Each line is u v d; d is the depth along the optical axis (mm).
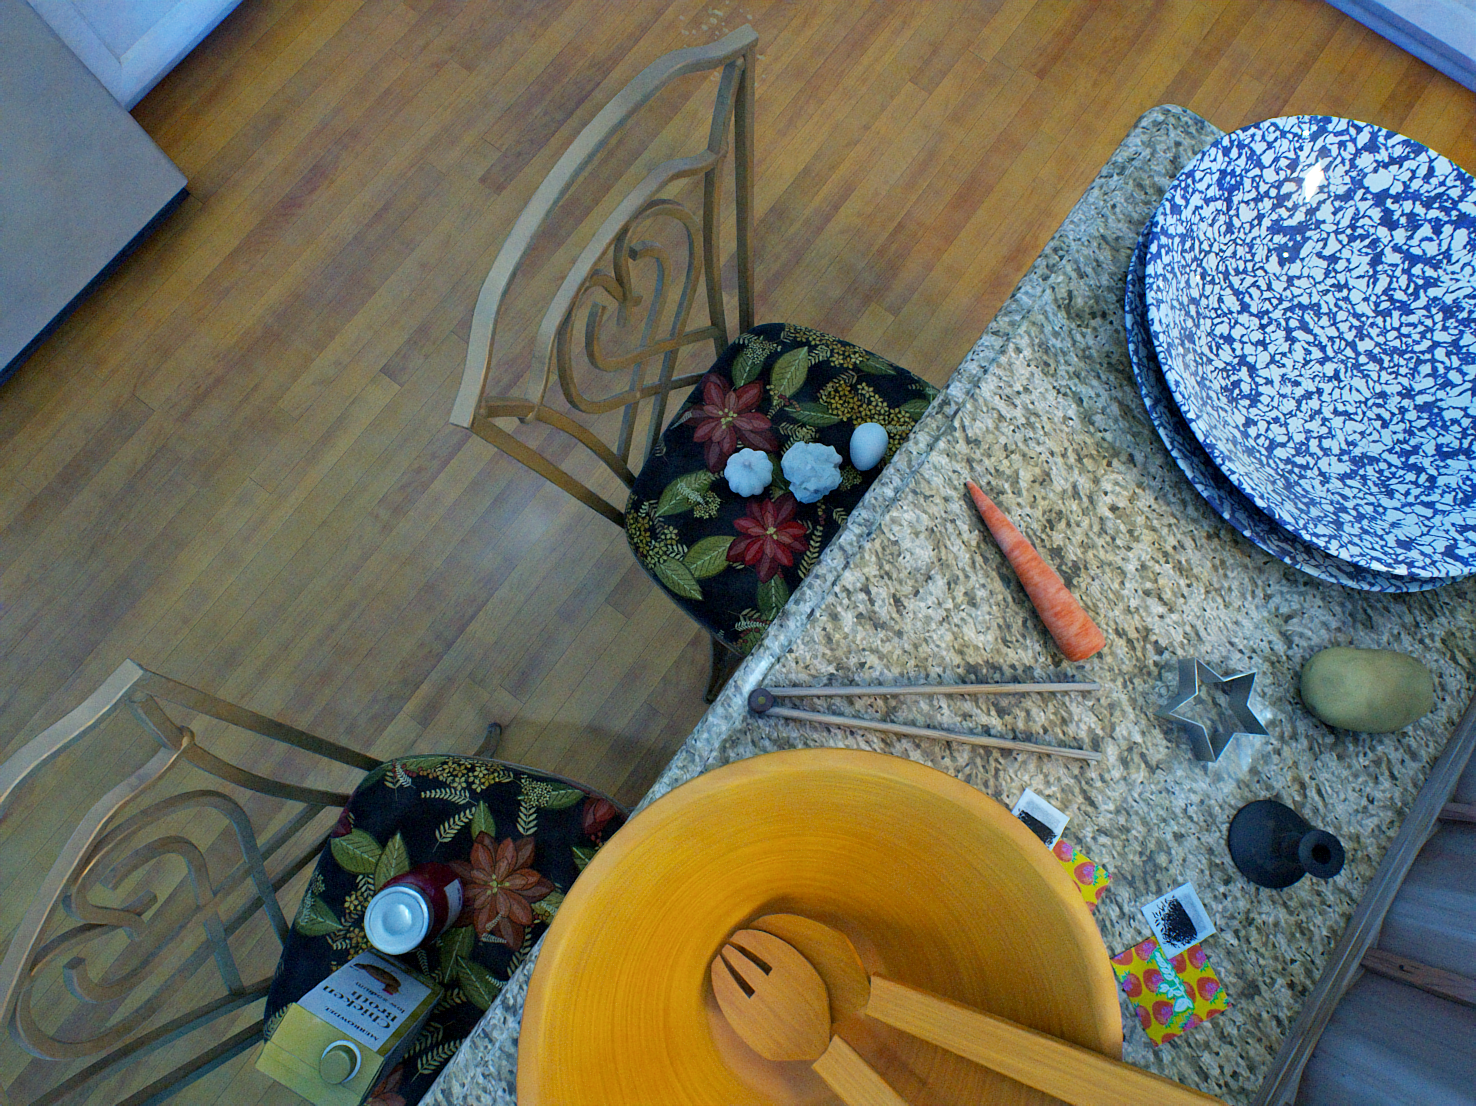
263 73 1782
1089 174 1806
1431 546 640
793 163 1785
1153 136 779
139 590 1570
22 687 1529
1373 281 727
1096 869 649
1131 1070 490
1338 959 636
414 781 937
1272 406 709
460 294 1703
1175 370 653
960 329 1727
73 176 1440
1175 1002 633
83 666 1540
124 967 1448
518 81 1800
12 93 1288
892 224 1766
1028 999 547
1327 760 673
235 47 1791
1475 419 690
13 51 1256
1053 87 1843
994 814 513
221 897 815
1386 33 1891
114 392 1640
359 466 1629
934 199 1781
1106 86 1849
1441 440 695
